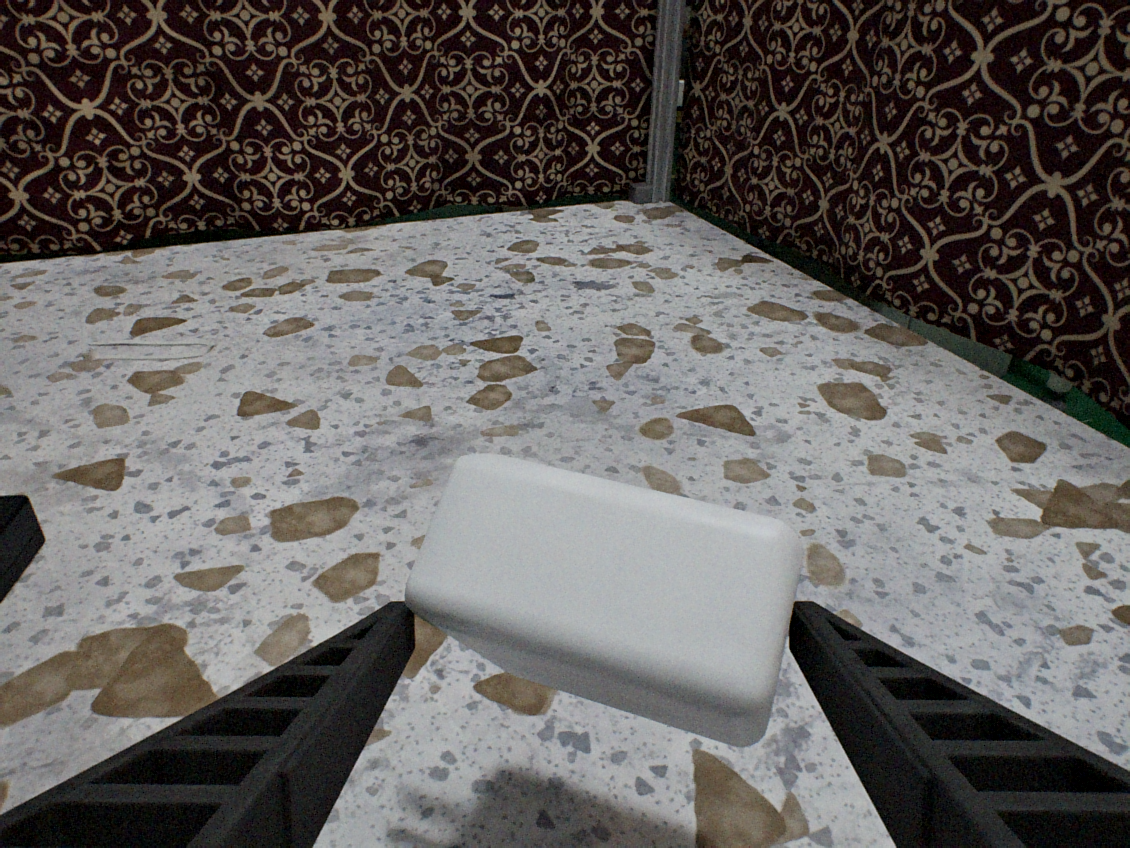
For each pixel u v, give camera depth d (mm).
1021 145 492
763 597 140
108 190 661
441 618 153
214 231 1036
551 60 760
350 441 425
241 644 301
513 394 473
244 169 701
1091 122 456
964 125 517
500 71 748
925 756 99
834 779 257
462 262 665
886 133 574
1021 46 477
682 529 148
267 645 301
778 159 698
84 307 570
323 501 379
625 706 187
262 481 392
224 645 301
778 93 680
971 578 341
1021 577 343
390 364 503
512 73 749
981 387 492
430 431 435
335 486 390
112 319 553
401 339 535
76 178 640
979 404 473
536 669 176
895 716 110
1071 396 2018
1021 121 488
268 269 642
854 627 147
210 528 360
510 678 290
